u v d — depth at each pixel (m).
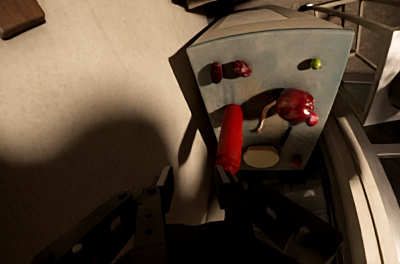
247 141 0.461
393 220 0.320
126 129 0.217
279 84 0.286
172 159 0.358
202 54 0.267
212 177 0.683
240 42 0.235
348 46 0.178
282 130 0.391
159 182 0.092
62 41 0.100
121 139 0.206
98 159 0.164
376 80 0.322
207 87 0.331
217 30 0.332
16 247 0.057
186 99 0.434
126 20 0.186
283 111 0.265
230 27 0.321
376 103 0.366
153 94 0.283
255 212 0.085
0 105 0.054
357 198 0.431
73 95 0.125
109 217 0.055
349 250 0.400
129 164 0.222
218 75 0.275
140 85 0.243
